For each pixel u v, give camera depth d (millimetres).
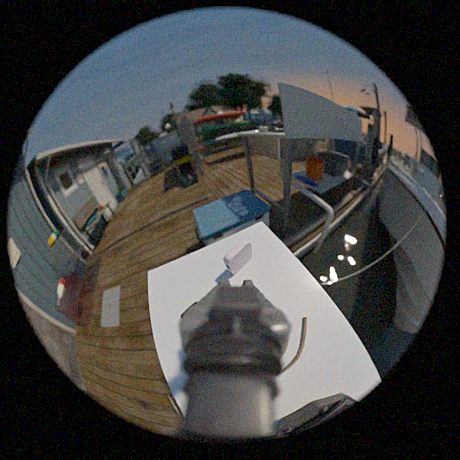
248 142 973
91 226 1610
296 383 100
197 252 476
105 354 389
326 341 161
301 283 306
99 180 2526
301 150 764
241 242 353
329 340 159
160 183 3433
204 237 855
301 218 1279
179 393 107
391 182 624
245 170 2599
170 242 1439
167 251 1341
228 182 2290
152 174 4981
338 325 177
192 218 1694
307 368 125
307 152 794
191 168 3163
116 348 496
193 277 399
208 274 399
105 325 664
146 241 1556
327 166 1226
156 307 330
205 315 84
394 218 595
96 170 2371
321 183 1144
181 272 422
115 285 1075
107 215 2713
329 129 572
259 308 68
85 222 1733
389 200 737
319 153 1216
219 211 1010
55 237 614
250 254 391
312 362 133
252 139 896
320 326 199
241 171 2595
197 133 4163
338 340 145
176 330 270
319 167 1073
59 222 962
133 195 3490
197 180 2591
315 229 1111
